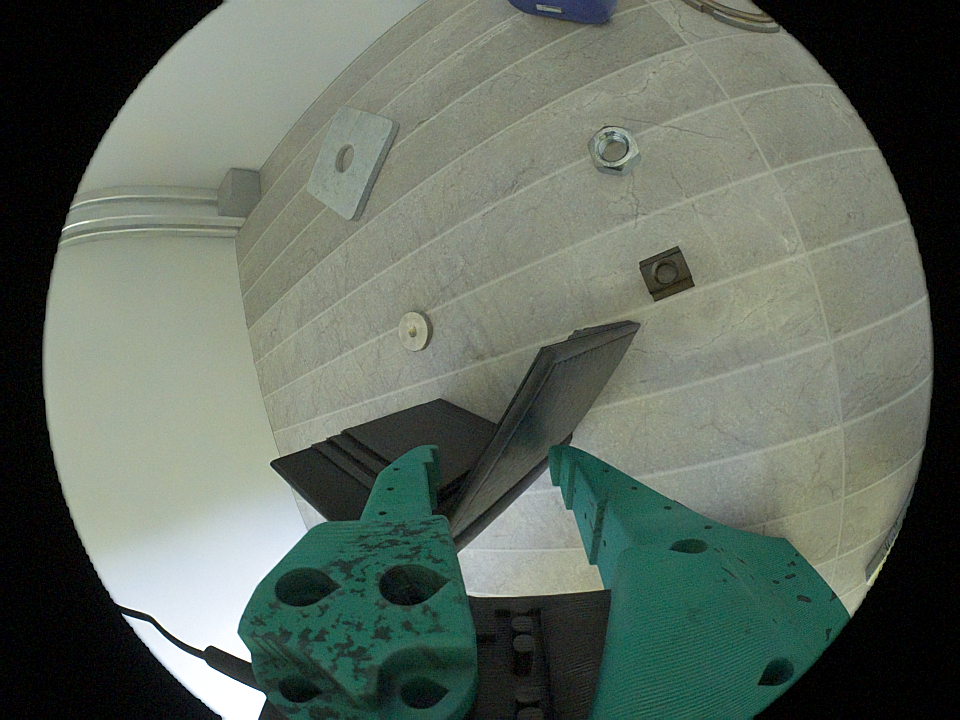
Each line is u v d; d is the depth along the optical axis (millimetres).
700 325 141
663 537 51
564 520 186
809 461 119
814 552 115
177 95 157
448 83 185
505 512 205
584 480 77
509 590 212
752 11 82
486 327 195
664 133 134
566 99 154
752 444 133
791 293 118
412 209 211
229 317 333
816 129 93
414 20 191
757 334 128
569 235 165
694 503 149
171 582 200
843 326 106
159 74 114
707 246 134
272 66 192
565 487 90
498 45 165
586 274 164
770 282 122
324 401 282
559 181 163
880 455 95
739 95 111
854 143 80
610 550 62
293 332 295
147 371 245
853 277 100
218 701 155
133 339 237
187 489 251
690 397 147
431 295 211
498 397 197
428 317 214
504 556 210
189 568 223
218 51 143
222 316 326
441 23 181
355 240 240
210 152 248
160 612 172
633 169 145
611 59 137
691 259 139
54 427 128
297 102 246
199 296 306
